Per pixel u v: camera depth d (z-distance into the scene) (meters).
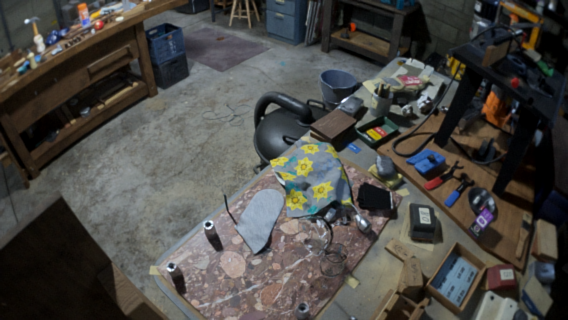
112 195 1.992
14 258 0.254
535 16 1.553
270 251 0.742
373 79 1.214
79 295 0.372
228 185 2.079
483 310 0.562
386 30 3.269
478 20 1.255
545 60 2.027
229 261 0.720
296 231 0.782
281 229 0.787
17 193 1.944
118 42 2.250
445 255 0.713
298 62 3.267
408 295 0.644
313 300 0.649
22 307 0.277
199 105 2.714
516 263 0.640
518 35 0.825
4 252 0.239
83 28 1.983
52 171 2.138
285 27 3.450
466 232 0.751
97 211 1.887
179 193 2.024
